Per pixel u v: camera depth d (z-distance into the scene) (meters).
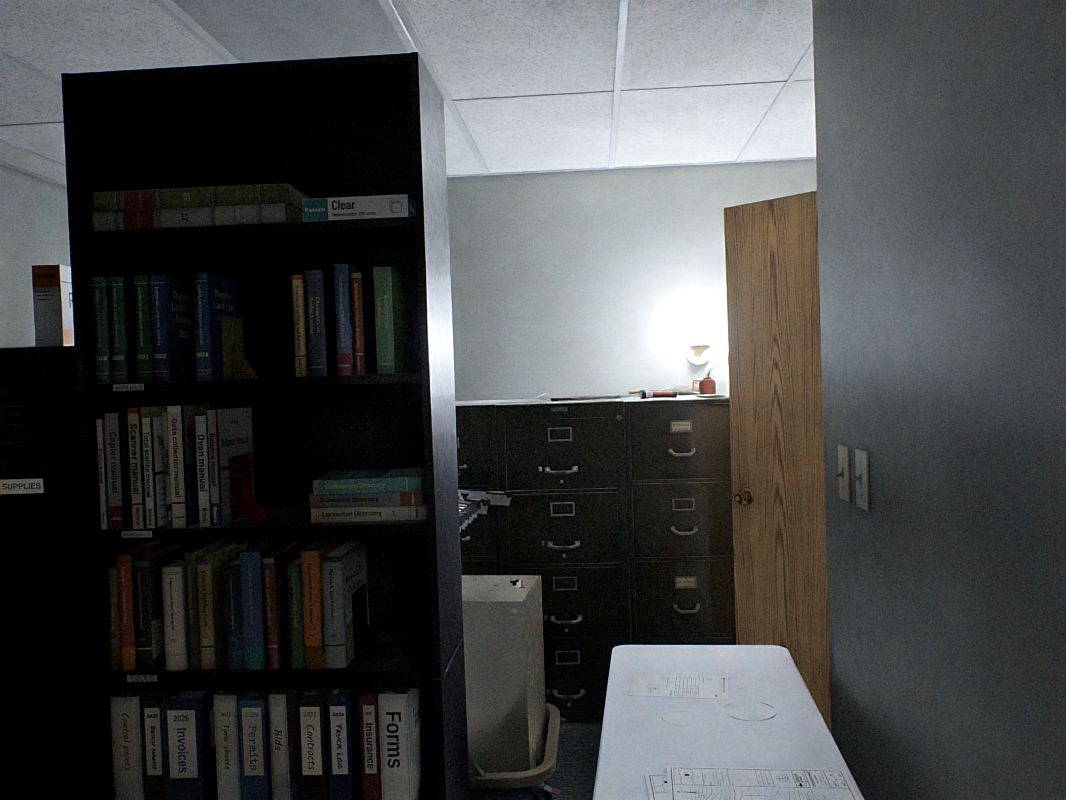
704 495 3.535
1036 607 1.019
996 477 1.111
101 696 1.946
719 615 3.544
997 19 1.068
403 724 1.919
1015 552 1.067
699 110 3.344
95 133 1.995
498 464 3.516
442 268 2.065
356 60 1.860
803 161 4.154
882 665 1.591
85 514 1.927
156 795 1.964
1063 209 0.933
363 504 1.940
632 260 4.220
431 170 1.963
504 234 4.257
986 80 1.102
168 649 1.948
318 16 2.363
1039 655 1.016
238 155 2.198
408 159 2.170
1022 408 1.037
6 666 2.105
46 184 4.065
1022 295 1.028
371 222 1.876
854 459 1.722
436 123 2.048
